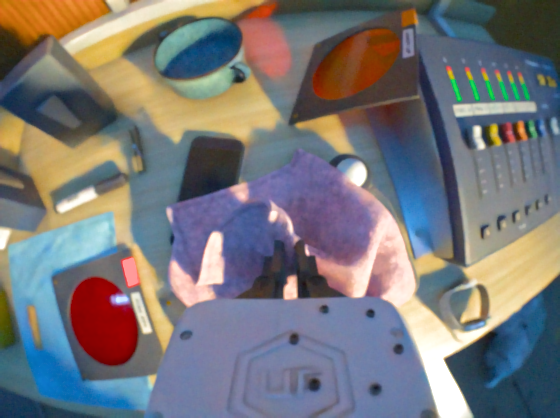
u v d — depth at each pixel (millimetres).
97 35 251
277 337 79
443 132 207
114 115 286
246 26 334
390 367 63
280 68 312
